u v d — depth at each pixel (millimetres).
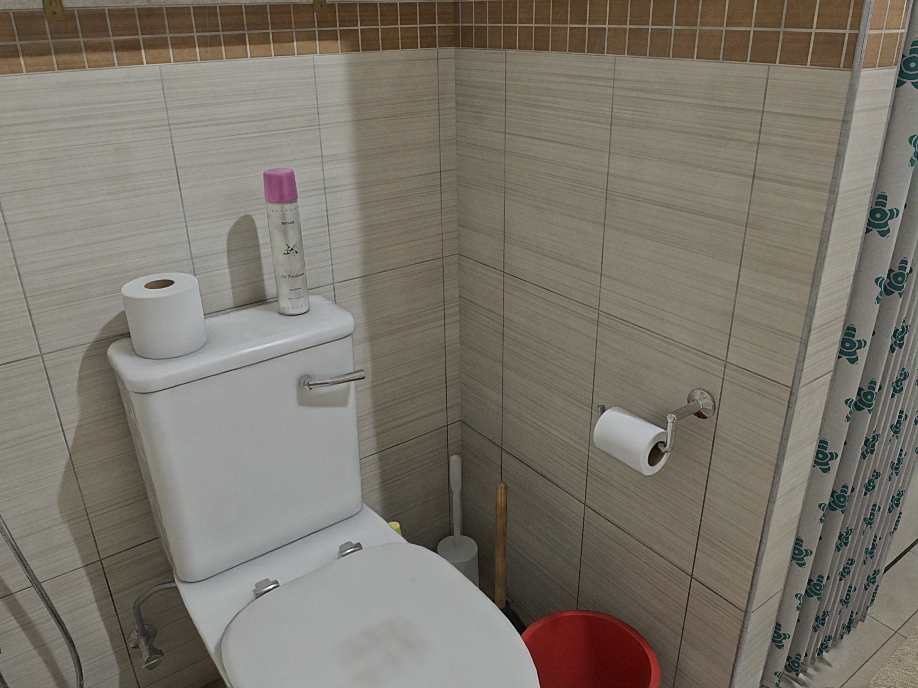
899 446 1179
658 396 1166
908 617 1633
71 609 1266
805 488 1094
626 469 1273
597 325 1237
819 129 845
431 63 1332
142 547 1309
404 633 1033
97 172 1062
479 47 1292
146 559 1322
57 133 1014
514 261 1373
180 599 1395
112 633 1330
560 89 1162
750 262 967
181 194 1145
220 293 1239
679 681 1305
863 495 1175
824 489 1090
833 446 1058
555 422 1402
